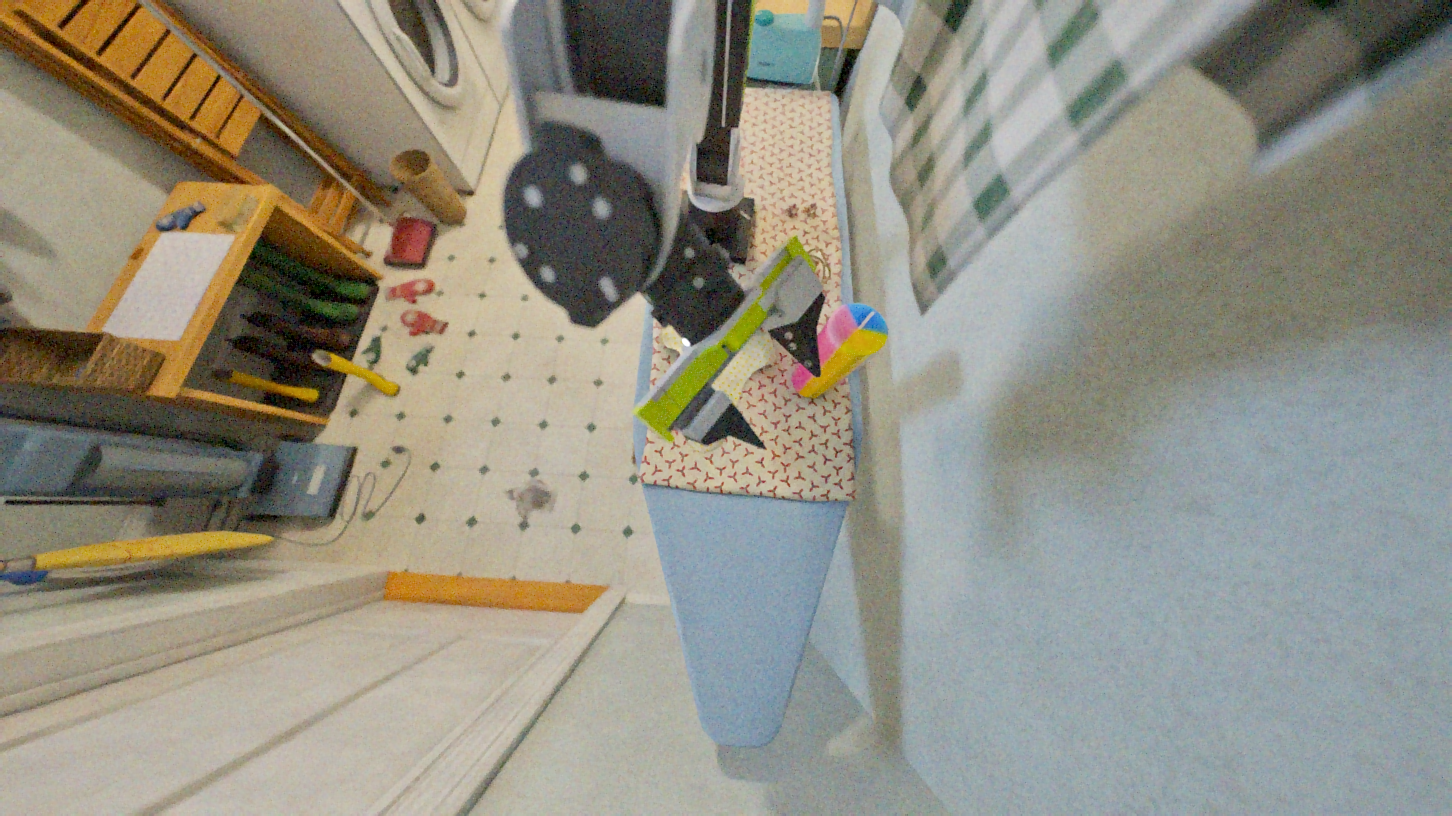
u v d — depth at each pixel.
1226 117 0.202
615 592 1.124
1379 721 0.147
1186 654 0.205
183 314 1.022
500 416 1.417
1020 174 0.119
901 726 0.469
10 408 0.789
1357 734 0.151
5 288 0.879
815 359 0.255
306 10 1.103
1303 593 0.167
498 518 1.303
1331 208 0.165
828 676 0.668
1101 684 0.246
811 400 0.488
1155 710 0.217
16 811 0.415
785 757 0.443
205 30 1.169
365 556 1.264
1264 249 0.185
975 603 0.359
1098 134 0.097
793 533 0.440
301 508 1.235
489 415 1.418
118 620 0.694
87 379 0.853
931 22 0.171
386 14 1.190
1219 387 0.198
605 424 1.409
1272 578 0.176
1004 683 0.321
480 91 1.730
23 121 0.920
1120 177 0.253
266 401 1.413
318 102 1.371
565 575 1.248
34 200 0.941
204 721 0.575
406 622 1.033
